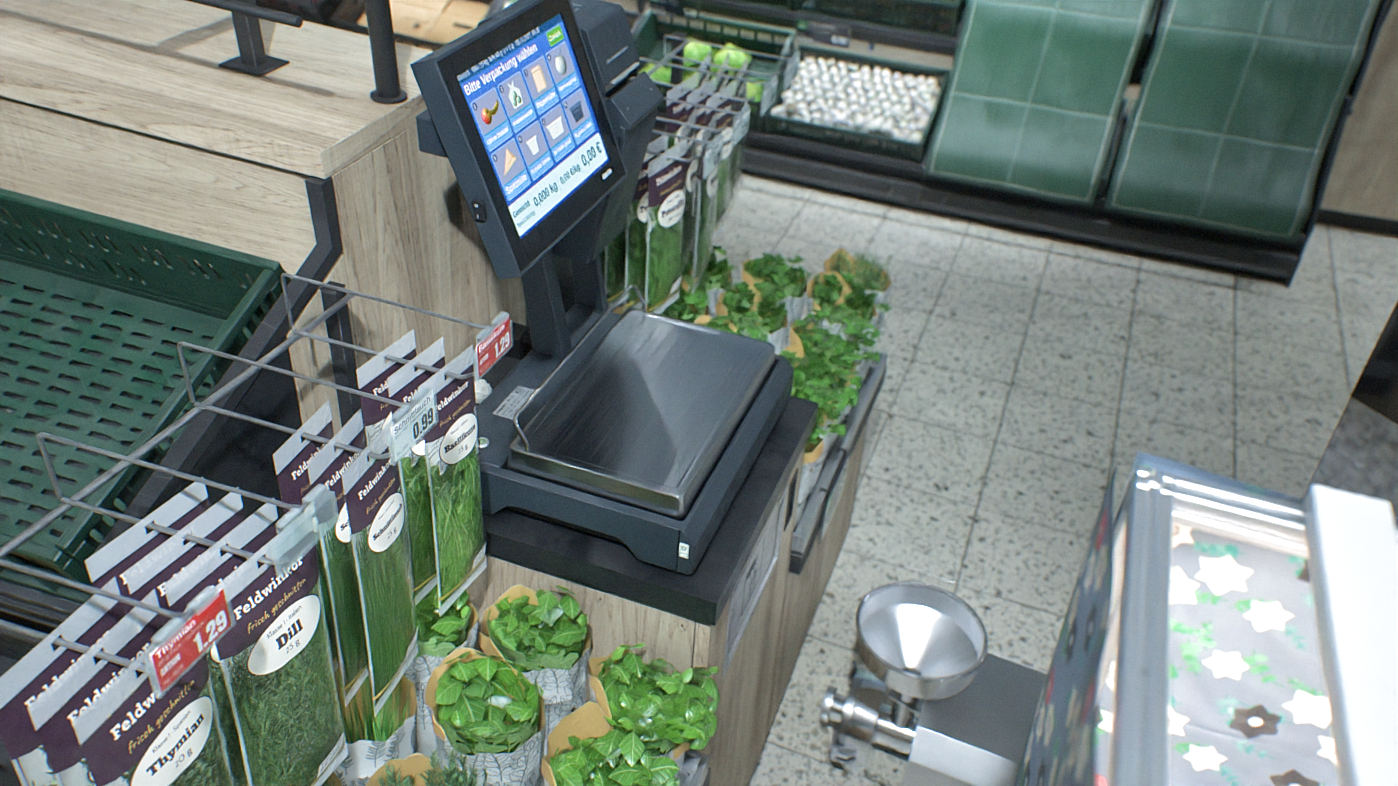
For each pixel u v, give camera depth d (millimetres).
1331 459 1876
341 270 1451
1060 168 4040
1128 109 4296
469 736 1343
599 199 1462
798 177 4289
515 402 1607
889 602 2154
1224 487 666
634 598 1484
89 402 1492
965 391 3386
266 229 1470
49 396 1502
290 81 1519
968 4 4079
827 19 4314
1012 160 4079
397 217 1541
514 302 1936
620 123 1500
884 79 4412
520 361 1842
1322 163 4018
